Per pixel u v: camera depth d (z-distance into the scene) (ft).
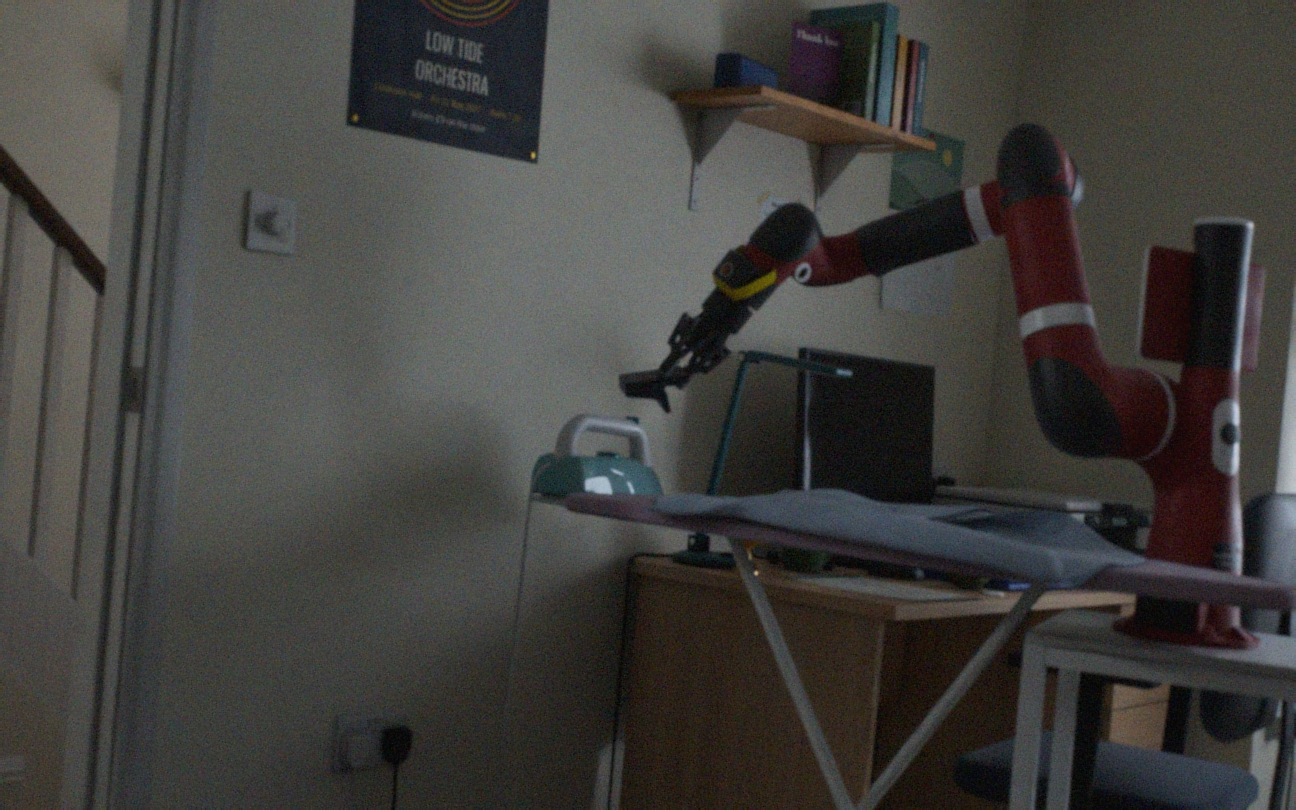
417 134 8.873
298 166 8.316
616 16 9.963
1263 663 7.291
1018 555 6.894
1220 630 7.800
